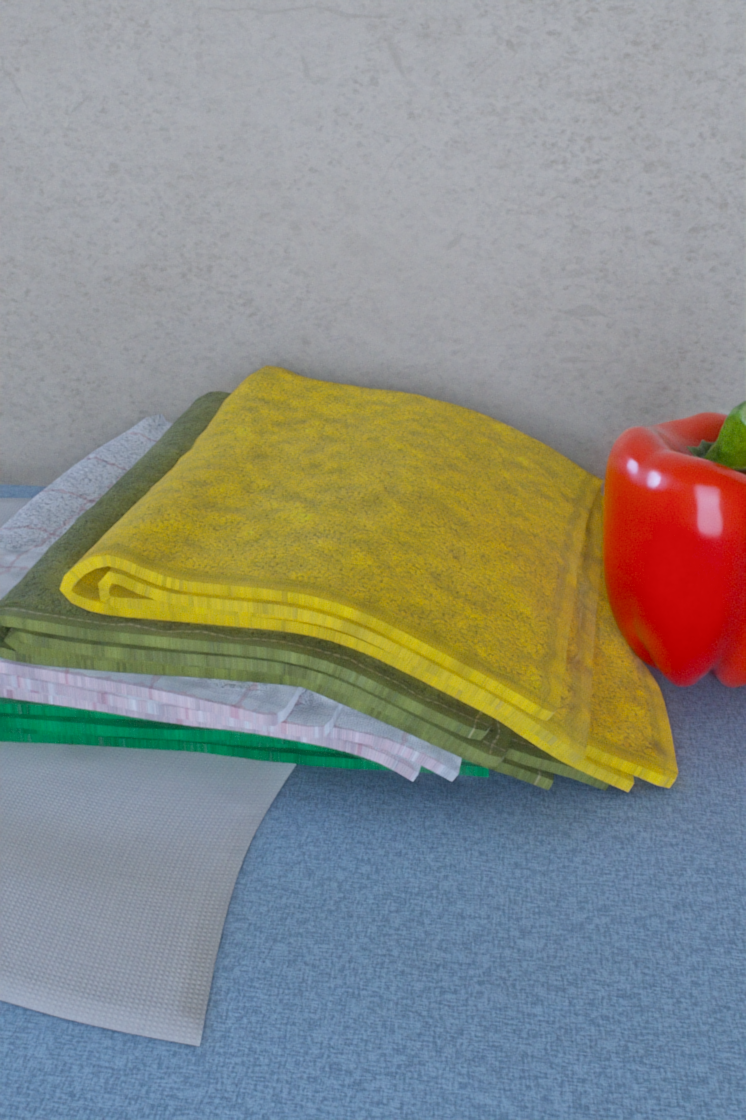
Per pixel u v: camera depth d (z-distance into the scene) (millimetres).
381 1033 291
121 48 573
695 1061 282
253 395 536
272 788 379
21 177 603
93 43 574
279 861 349
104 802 374
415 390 615
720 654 411
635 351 592
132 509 433
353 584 378
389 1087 276
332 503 432
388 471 462
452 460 484
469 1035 290
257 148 581
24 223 611
